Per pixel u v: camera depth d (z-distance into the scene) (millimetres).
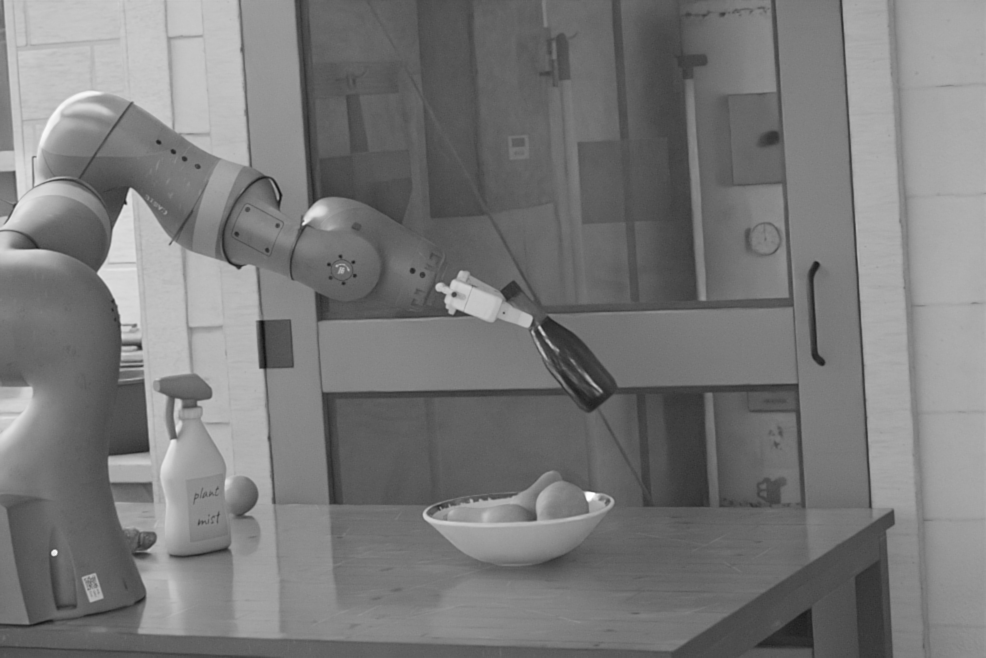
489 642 2827
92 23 6871
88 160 3500
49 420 3136
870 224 3587
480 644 2820
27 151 6974
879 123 3573
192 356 4049
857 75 3580
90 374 3148
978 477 3587
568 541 3240
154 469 4077
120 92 6853
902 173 3588
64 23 6903
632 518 3572
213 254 3538
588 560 3278
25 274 3139
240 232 3498
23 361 3134
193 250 3547
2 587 3082
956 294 3580
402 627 2938
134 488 4501
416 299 3523
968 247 3573
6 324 3118
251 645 2936
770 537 3354
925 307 3605
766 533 3385
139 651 2999
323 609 3071
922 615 3595
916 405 3606
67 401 3138
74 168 3505
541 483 3379
